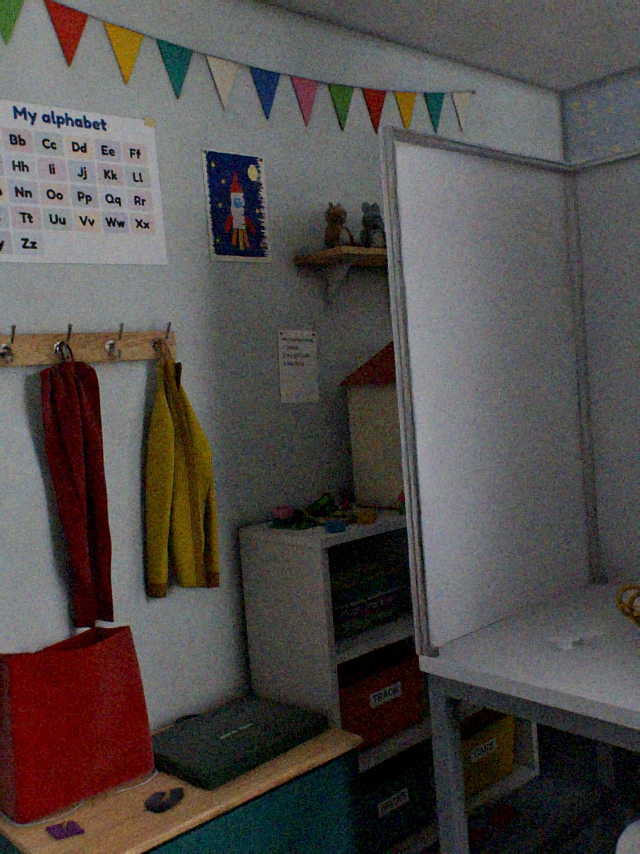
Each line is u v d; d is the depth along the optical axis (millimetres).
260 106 2364
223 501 2262
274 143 2396
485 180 1847
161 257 2141
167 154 2159
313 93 2492
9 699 1659
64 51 1969
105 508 1970
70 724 1702
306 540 2066
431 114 2851
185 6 2201
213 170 2252
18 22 1901
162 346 2120
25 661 1675
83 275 1999
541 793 2517
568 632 1745
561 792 2514
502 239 1886
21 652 1831
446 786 1669
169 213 2160
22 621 1890
